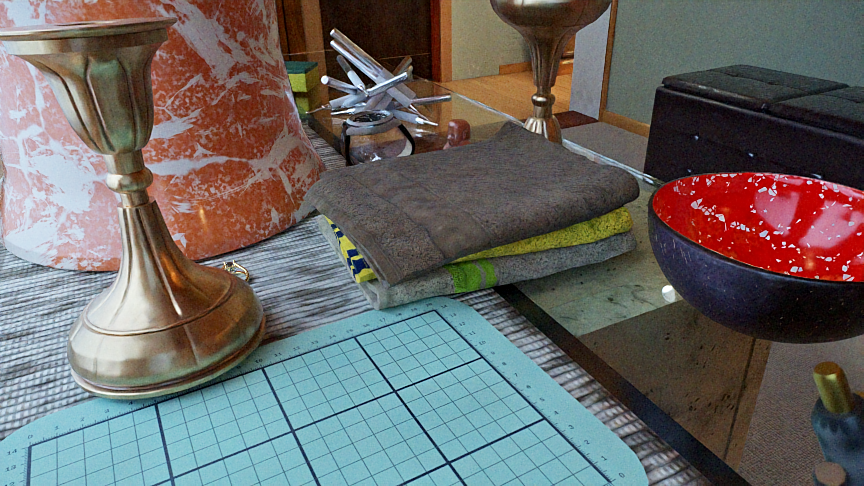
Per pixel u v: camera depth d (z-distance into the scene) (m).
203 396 0.288
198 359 0.283
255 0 0.410
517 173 0.418
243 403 0.283
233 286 0.316
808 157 1.833
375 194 0.385
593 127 3.207
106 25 0.234
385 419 0.271
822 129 1.788
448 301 0.355
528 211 0.364
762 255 0.369
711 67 2.629
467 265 0.365
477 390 0.287
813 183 0.361
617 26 3.062
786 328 0.282
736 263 0.276
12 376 0.310
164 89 0.379
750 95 1.992
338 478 0.243
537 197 0.380
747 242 0.374
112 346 0.277
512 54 4.386
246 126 0.419
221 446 0.260
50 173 0.390
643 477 0.240
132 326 0.281
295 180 0.458
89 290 0.382
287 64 0.854
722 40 2.553
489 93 3.910
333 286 0.379
